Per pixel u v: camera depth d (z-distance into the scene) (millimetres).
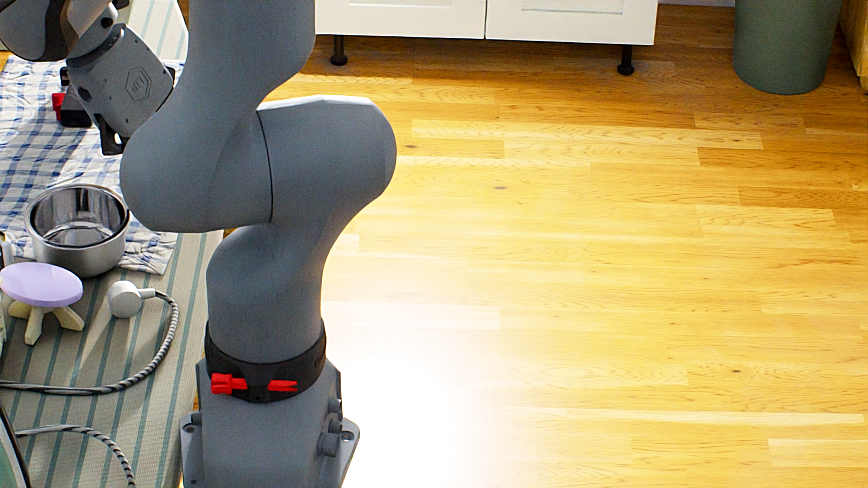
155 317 2020
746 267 3567
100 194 2112
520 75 4111
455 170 3803
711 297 3489
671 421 3205
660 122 3974
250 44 1549
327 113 1651
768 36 3993
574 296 3480
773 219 3699
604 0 3962
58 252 2033
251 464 1743
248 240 1728
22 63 2438
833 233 3666
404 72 4106
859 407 3243
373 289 3480
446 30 4004
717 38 4274
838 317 3449
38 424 1874
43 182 2219
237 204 1629
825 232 3668
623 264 3564
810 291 3512
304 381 1767
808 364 3337
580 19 3982
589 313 3440
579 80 4102
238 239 1738
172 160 1602
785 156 3884
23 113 2340
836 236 3658
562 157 3854
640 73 4135
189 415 1878
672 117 3992
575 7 3973
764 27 3986
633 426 3192
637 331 3401
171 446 1855
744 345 3376
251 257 1714
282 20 1547
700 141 3919
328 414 1821
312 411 1777
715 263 3575
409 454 3121
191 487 1796
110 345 1979
